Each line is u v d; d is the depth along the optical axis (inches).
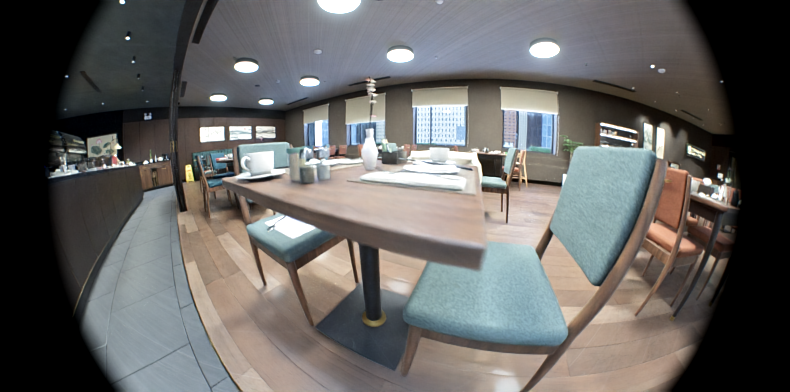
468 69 145.07
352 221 7.26
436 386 15.50
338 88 212.93
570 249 13.07
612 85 78.21
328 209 8.33
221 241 48.14
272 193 10.84
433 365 19.19
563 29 52.88
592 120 114.60
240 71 112.65
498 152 134.07
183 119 142.07
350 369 18.38
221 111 195.93
